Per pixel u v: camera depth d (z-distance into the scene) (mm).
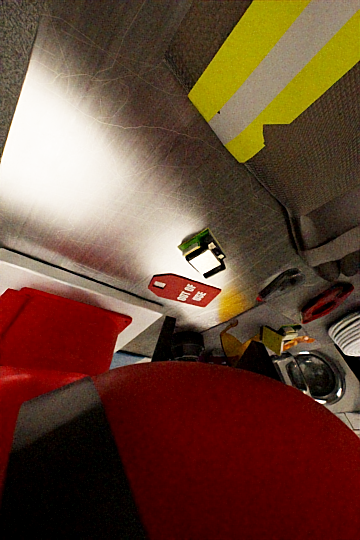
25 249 160
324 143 99
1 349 139
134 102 95
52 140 105
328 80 80
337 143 100
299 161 105
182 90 94
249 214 153
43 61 83
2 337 144
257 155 104
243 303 266
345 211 133
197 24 69
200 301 247
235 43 71
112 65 85
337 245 161
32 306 170
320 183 118
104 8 74
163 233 160
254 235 171
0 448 126
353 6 66
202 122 104
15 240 153
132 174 122
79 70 86
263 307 278
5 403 143
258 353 57
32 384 155
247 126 92
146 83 91
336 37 71
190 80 81
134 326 257
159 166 119
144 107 97
